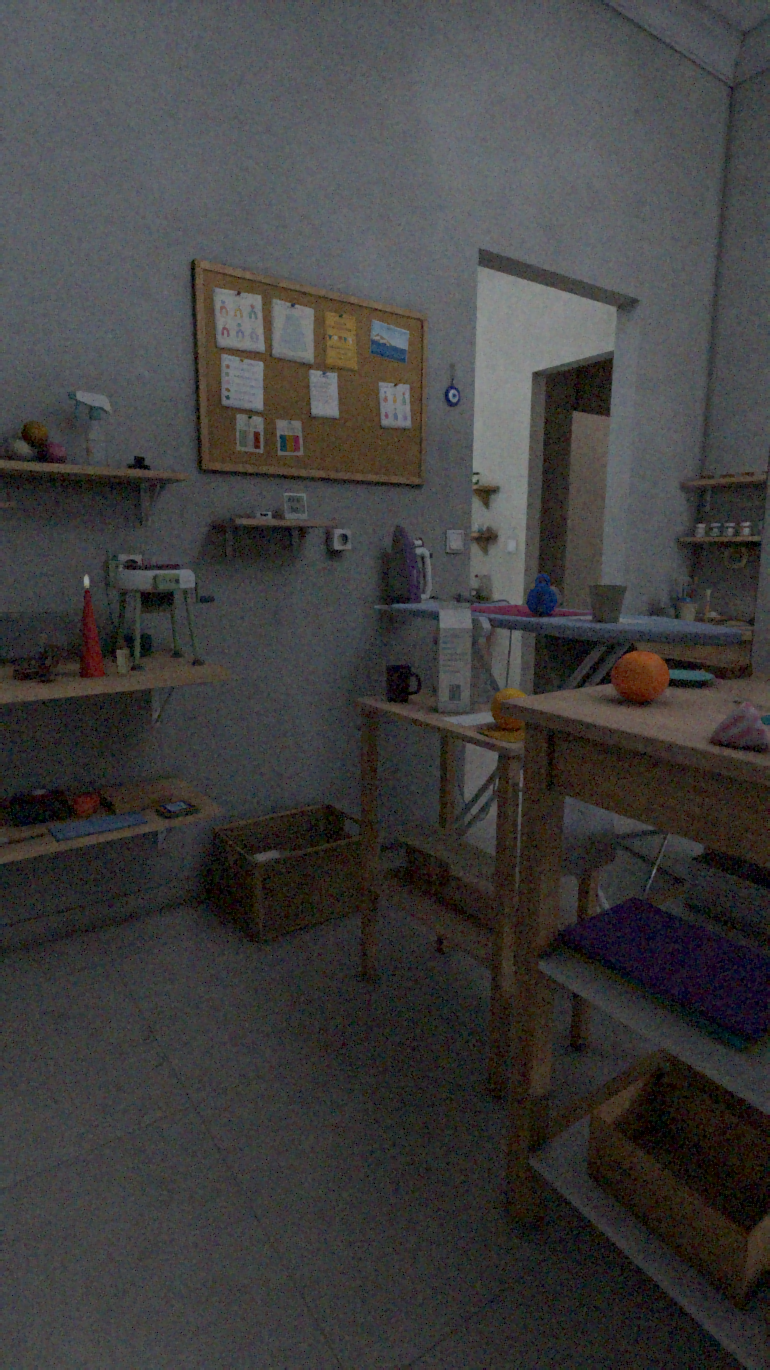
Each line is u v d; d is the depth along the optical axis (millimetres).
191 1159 1273
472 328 2519
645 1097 1140
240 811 2275
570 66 2599
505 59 2436
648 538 3243
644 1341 983
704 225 3152
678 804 856
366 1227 1147
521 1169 1133
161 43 1834
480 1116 1373
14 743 1874
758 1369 827
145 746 2072
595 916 1144
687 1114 1118
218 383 2027
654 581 3313
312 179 2112
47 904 1979
